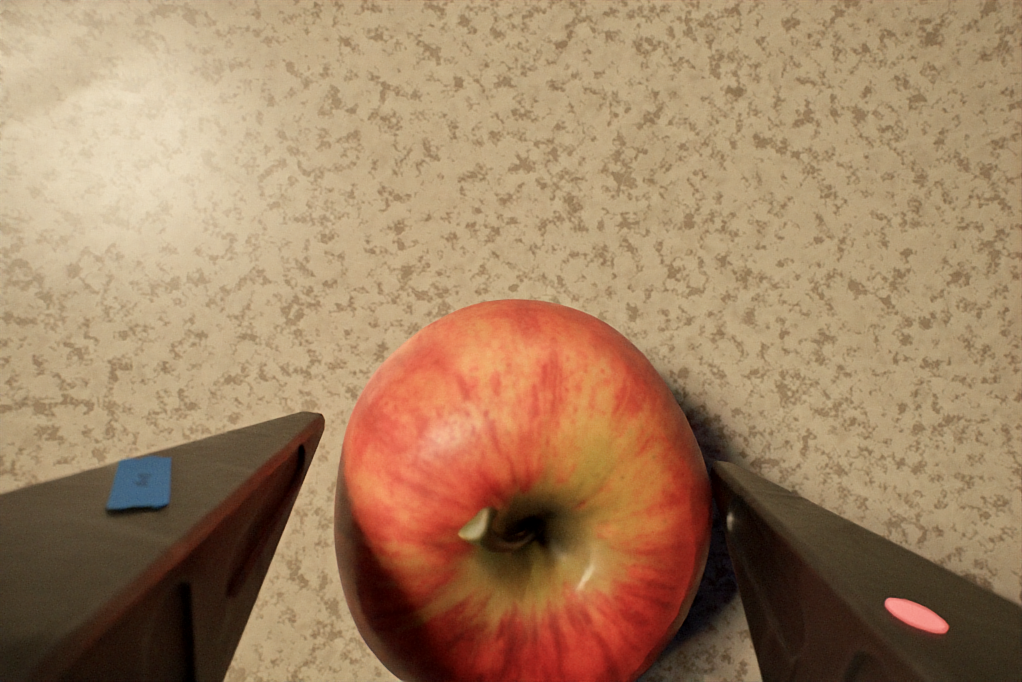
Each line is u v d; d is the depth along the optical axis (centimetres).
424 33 13.7
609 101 13.9
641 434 8.3
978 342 14.4
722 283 14.1
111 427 13.3
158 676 5.7
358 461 8.6
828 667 6.6
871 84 14.2
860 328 14.3
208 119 13.4
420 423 8.0
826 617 6.8
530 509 8.2
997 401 14.5
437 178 13.7
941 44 14.3
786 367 14.2
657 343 14.0
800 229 14.2
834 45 14.2
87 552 5.3
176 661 6.0
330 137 13.5
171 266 13.4
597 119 13.9
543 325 8.9
